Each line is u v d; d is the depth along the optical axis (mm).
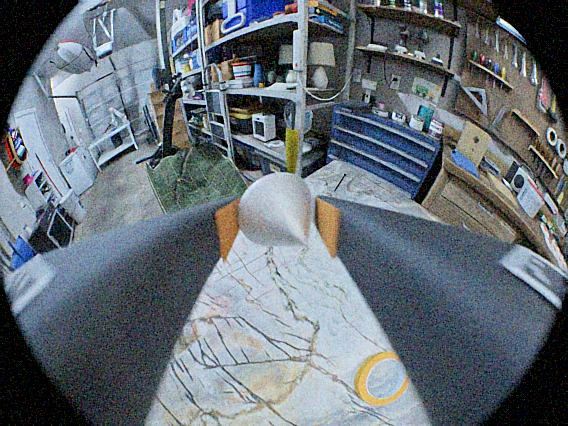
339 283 326
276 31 855
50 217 724
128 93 3056
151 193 1790
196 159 1641
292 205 77
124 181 2051
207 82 1405
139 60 2655
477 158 472
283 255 375
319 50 877
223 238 62
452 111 690
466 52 330
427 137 633
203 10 788
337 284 324
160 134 1891
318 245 393
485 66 279
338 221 60
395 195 522
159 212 1556
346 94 1160
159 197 1399
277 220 75
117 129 2351
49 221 690
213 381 184
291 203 77
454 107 642
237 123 1572
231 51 1426
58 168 1269
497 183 396
